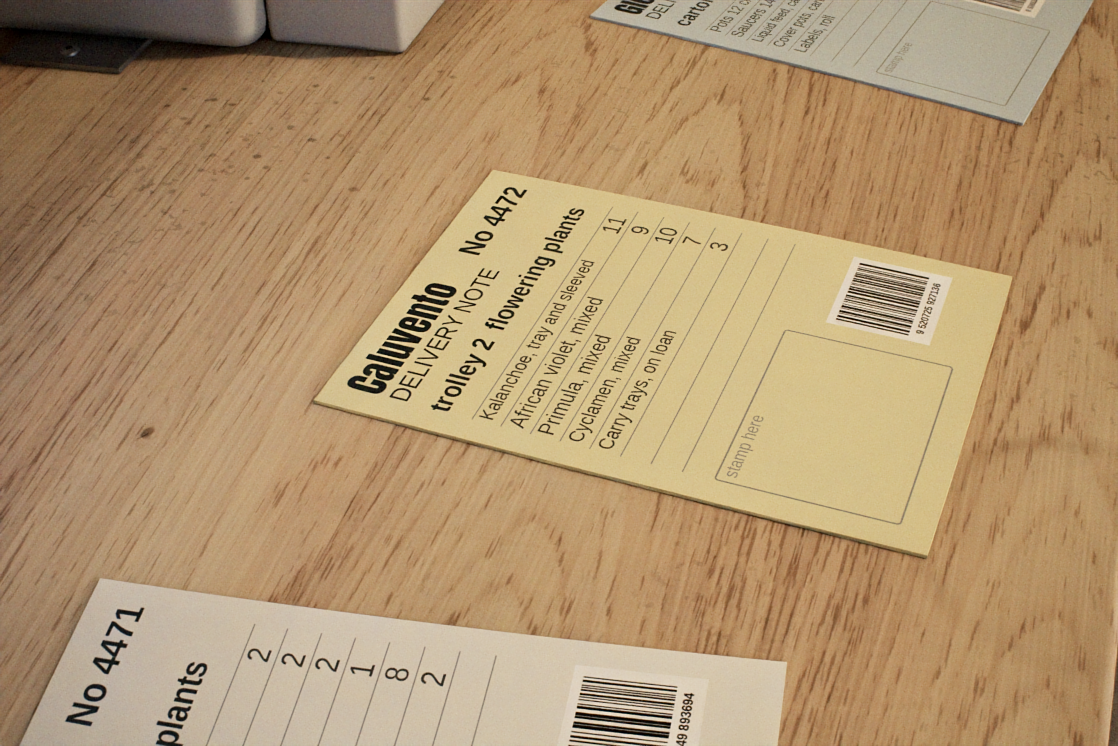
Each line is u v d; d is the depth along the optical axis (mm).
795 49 709
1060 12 734
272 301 585
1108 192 620
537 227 610
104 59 730
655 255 594
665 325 562
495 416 530
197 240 617
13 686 449
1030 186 624
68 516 503
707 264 588
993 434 516
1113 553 472
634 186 632
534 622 464
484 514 498
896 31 720
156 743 431
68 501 508
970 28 722
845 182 629
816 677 443
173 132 680
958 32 719
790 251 593
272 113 688
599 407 531
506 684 444
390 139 666
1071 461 504
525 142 660
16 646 461
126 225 628
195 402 543
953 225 605
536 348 555
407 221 620
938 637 452
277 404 541
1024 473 501
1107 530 480
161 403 544
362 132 672
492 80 700
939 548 478
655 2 748
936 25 724
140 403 544
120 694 444
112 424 536
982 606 460
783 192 625
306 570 482
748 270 585
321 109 688
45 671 453
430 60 717
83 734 433
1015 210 612
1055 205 614
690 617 463
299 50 731
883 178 631
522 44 724
